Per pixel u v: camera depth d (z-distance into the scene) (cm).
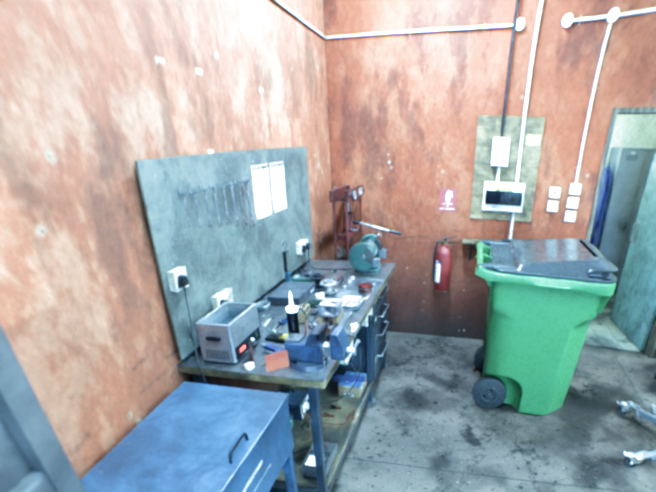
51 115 108.0
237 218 202.6
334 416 270.8
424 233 363.9
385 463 258.4
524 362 275.2
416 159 331.6
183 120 161.1
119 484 120.6
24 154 102.4
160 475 124.2
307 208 301.2
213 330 173.0
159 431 143.3
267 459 150.1
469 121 306.7
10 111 98.4
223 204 193.9
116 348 145.4
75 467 131.6
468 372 351.6
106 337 139.9
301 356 175.8
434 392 326.1
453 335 409.9
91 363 134.5
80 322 127.9
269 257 251.6
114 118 128.1
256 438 139.7
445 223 354.8
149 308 160.3
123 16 126.6
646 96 270.8
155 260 159.6
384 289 310.0
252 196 220.0
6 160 98.5
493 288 254.4
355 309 231.7
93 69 118.4
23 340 108.9
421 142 323.5
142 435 141.4
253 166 215.7
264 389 278.4
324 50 299.6
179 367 182.7
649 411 297.1
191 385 169.8
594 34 260.5
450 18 273.3
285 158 252.6
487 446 269.5
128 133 134.8
